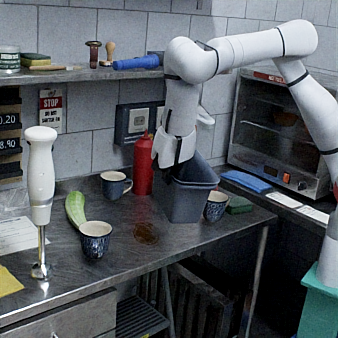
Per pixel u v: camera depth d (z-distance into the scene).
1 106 1.343
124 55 1.587
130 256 1.279
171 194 1.185
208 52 0.902
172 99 0.969
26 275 1.145
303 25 1.050
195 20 1.748
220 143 2.072
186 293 1.752
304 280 1.292
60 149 1.537
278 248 2.553
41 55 1.316
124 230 1.416
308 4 2.182
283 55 1.028
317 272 1.302
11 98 1.319
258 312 2.220
